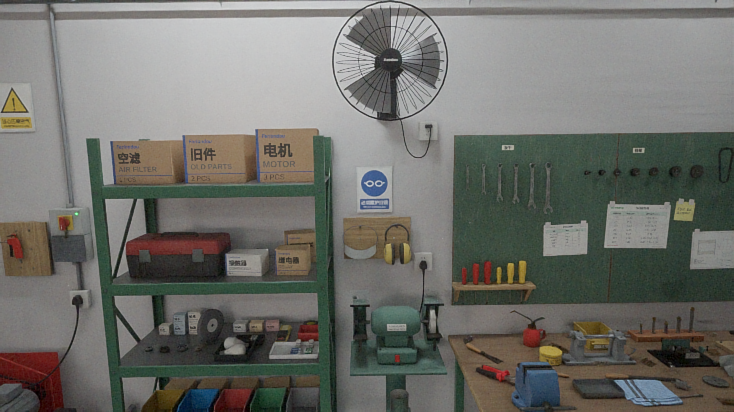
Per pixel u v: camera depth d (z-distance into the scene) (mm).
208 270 1868
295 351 1925
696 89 2140
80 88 2113
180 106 2129
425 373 1884
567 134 2133
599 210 2186
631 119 2157
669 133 2137
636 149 2145
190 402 2111
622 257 2221
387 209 2203
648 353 2069
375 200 2196
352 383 2336
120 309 2268
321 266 1787
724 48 2114
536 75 2124
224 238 1947
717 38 2108
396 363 1953
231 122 2142
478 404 1706
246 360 1868
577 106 2146
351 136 2156
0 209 2190
